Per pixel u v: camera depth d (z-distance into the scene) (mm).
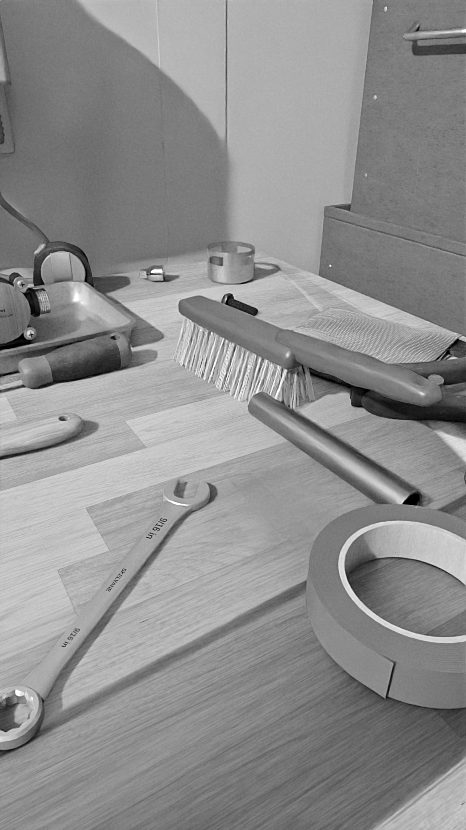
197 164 838
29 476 403
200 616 299
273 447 438
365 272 915
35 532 353
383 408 468
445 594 313
